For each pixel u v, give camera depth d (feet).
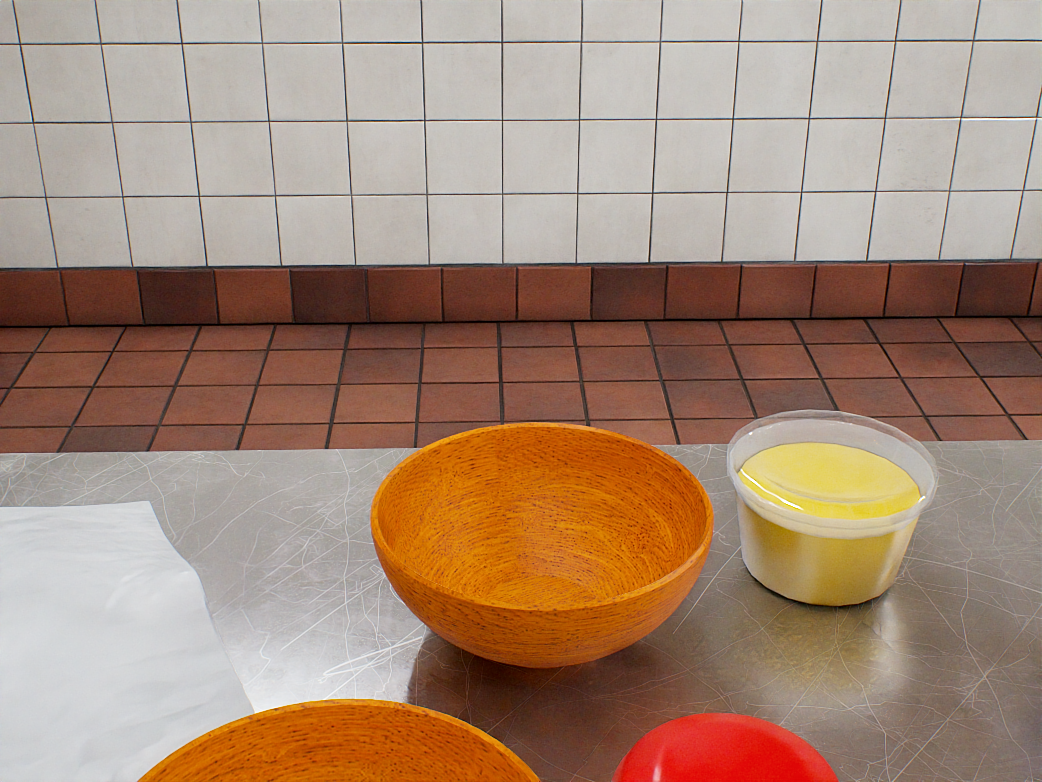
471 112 8.797
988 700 1.517
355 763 1.258
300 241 9.174
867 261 9.395
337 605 1.669
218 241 9.154
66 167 8.878
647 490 1.673
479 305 9.413
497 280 9.330
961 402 8.459
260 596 1.685
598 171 9.013
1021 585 1.713
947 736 1.465
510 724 1.479
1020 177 9.132
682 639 1.612
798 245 9.309
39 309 9.318
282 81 8.662
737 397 8.505
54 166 8.872
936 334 9.346
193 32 8.499
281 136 8.830
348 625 1.634
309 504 1.875
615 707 1.504
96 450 7.881
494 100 8.765
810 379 8.757
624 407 8.380
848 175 9.084
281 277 9.266
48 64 8.562
